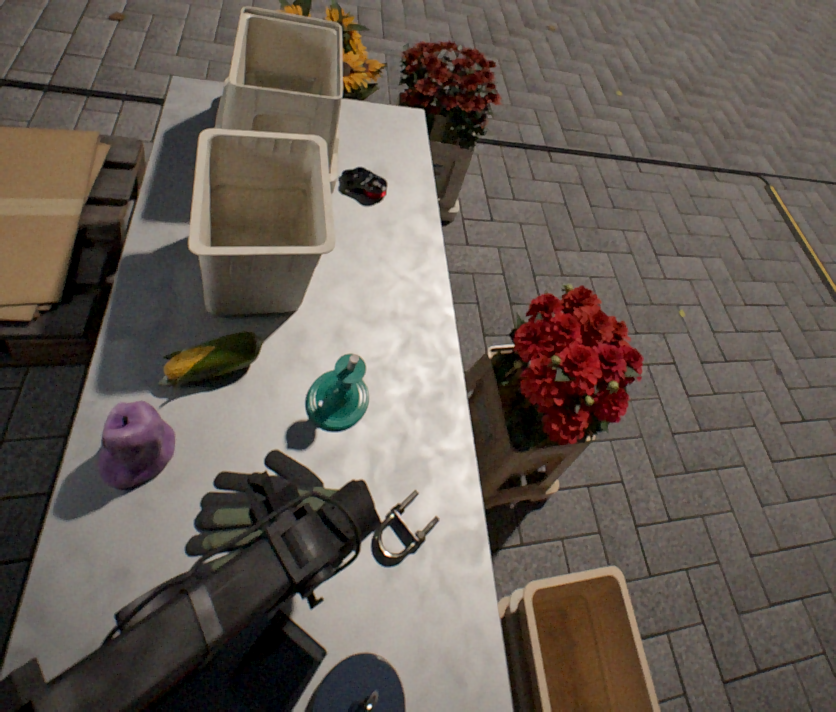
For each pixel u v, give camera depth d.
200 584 0.509
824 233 2.822
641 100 3.072
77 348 1.310
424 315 1.172
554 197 2.323
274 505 0.741
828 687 1.459
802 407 2.037
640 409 1.806
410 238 1.288
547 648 1.184
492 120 2.515
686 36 3.812
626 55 3.342
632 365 1.222
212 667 0.733
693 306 2.184
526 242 2.111
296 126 1.170
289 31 1.268
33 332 1.243
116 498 0.810
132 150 1.626
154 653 0.460
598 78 3.069
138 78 1.993
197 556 0.798
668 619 1.432
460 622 0.851
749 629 1.483
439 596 0.863
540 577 1.396
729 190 2.786
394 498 0.930
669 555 1.537
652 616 1.424
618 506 1.577
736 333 2.167
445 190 2.013
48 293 1.284
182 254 1.079
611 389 1.139
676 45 3.666
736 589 1.539
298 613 0.795
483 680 0.816
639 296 2.123
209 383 0.948
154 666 0.454
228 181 1.086
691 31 3.897
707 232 2.512
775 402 2.011
